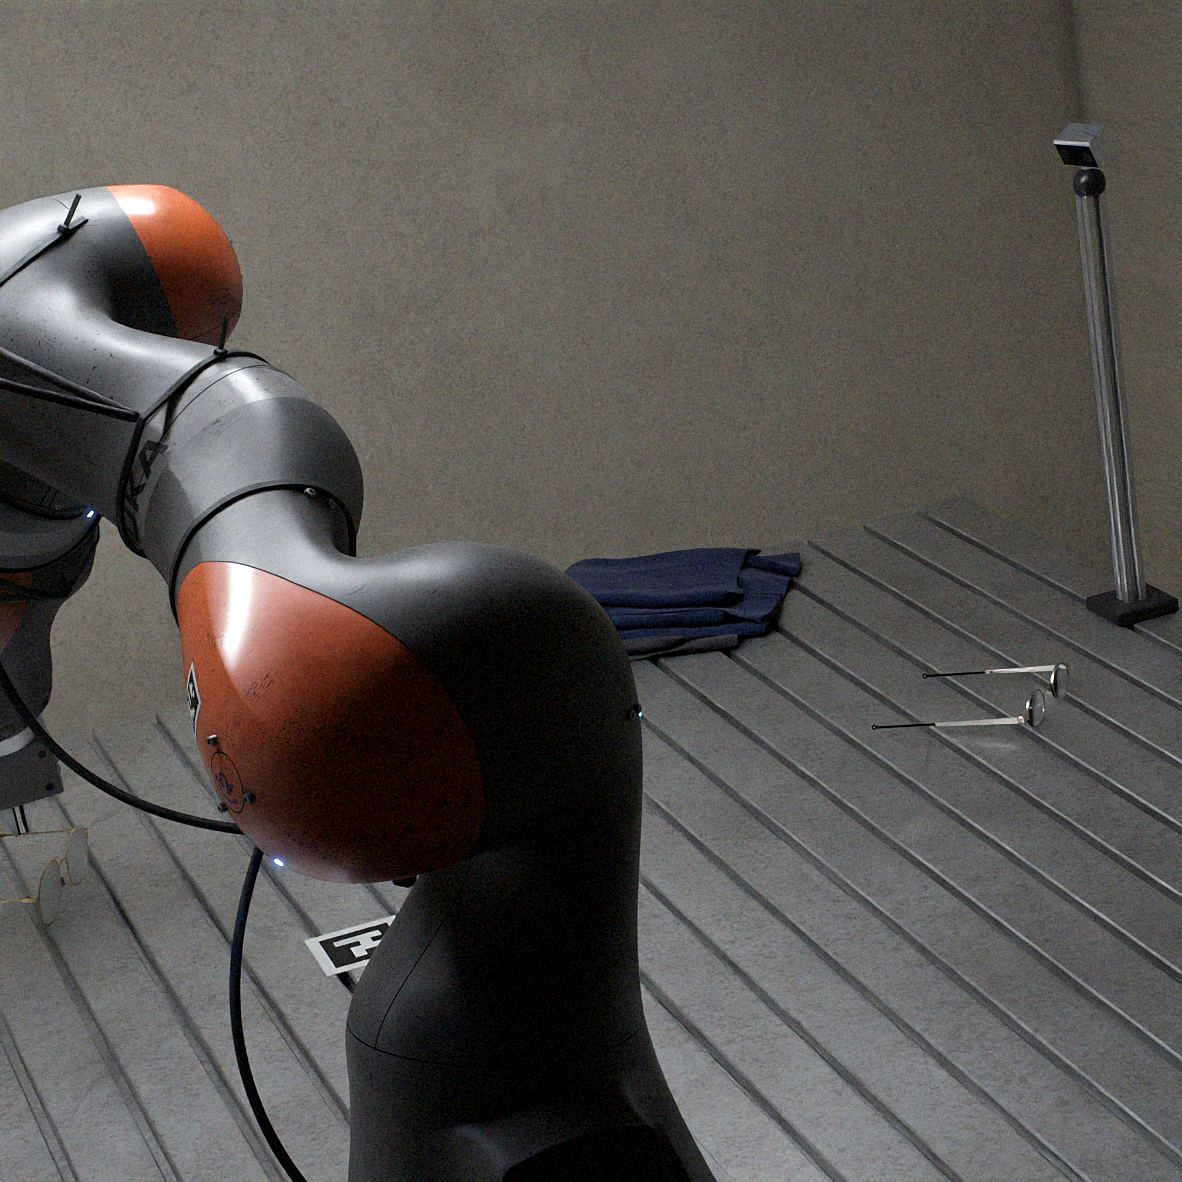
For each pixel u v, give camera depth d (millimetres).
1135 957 2132
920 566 2948
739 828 2436
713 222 3410
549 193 3339
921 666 2721
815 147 3426
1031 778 2443
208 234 1966
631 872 1745
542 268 3358
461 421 3373
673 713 2687
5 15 3104
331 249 3276
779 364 3480
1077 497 3649
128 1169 2062
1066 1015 2069
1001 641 2732
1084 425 3628
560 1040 1712
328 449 1798
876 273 3490
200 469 1772
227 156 3214
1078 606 2785
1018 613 2798
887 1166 1920
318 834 1632
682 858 2399
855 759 2531
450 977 1722
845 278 3479
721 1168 1919
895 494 3570
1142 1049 2010
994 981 2130
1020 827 2360
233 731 1644
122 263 1916
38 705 2343
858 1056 2058
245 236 3242
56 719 3310
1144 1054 2004
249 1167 2040
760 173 3413
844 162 3442
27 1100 2180
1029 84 3492
